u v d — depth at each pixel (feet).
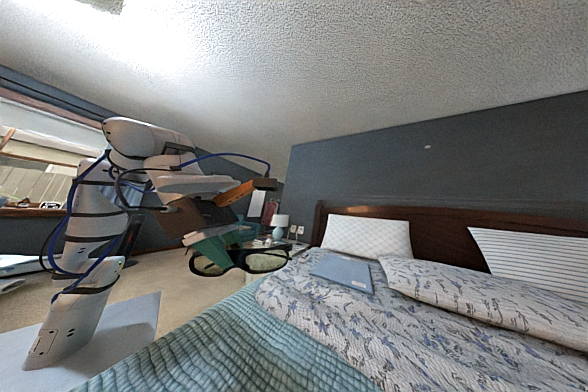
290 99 3.631
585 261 1.905
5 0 2.192
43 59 3.145
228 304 1.378
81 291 1.160
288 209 5.417
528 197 2.713
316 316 1.231
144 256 5.594
